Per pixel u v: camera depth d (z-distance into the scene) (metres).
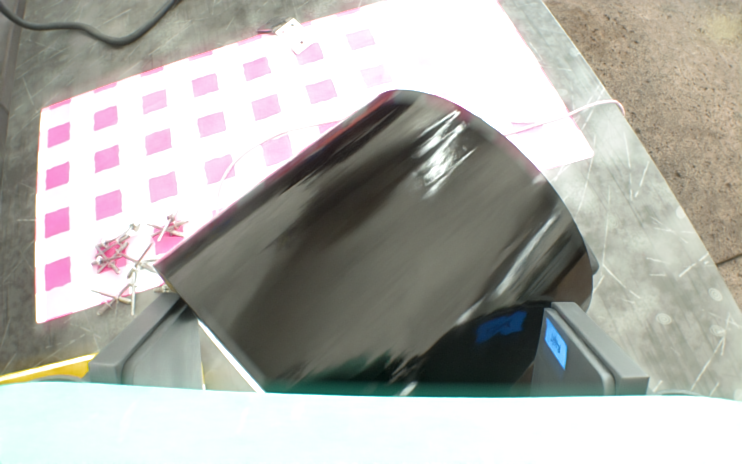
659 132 1.576
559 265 0.121
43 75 0.683
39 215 0.572
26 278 0.537
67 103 0.650
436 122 0.125
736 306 0.459
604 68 1.709
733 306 0.460
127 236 0.539
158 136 0.608
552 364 0.113
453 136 0.122
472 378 0.111
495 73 0.607
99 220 0.561
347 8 0.681
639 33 1.775
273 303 0.102
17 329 0.510
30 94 0.669
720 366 0.436
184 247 0.120
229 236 0.115
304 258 0.107
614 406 0.053
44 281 0.532
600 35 1.780
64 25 0.712
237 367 0.162
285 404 0.053
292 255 0.108
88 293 0.522
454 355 0.108
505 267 0.114
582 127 0.565
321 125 0.593
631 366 0.088
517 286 0.115
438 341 0.106
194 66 0.655
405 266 0.108
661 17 1.808
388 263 0.107
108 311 0.512
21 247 0.556
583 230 0.510
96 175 0.589
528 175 0.120
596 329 0.105
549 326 0.115
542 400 0.055
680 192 1.475
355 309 0.103
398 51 0.636
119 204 0.569
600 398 0.055
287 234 0.111
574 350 0.101
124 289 0.517
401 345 0.104
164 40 0.686
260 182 0.133
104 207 0.569
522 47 0.624
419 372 0.104
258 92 0.624
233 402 0.053
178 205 0.561
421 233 0.111
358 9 0.677
